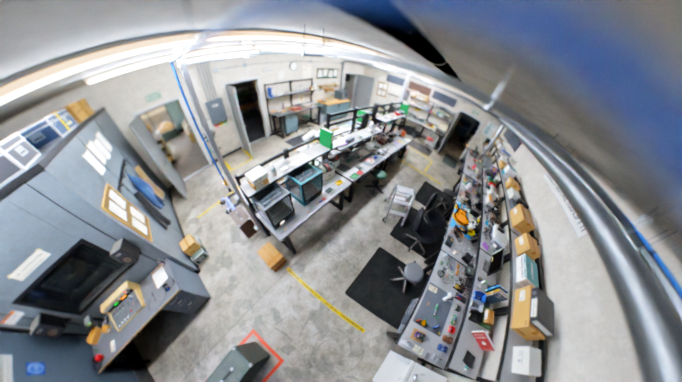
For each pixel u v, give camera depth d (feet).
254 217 7.024
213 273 6.437
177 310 3.855
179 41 1.111
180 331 4.123
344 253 9.162
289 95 13.988
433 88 17.042
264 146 14.074
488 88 4.181
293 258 8.287
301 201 7.267
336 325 6.703
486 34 0.826
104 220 1.648
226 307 5.720
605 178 2.126
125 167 3.303
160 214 4.636
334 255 8.956
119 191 2.515
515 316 2.585
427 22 1.108
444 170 17.922
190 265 5.561
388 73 18.639
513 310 2.763
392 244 10.186
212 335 4.697
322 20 1.741
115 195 2.251
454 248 7.786
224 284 6.334
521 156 8.448
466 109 16.462
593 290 1.670
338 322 6.812
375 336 6.692
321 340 6.114
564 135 2.616
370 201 12.082
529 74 1.097
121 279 2.345
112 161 2.446
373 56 2.071
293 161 6.535
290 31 2.676
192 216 7.875
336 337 6.346
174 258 4.545
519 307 2.649
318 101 17.610
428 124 19.929
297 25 2.093
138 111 3.911
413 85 18.046
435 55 2.203
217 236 7.712
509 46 0.804
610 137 0.732
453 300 6.014
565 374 1.253
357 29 2.199
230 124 10.684
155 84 3.993
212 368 3.822
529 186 6.378
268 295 6.759
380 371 5.327
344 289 7.902
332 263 8.641
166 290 3.377
